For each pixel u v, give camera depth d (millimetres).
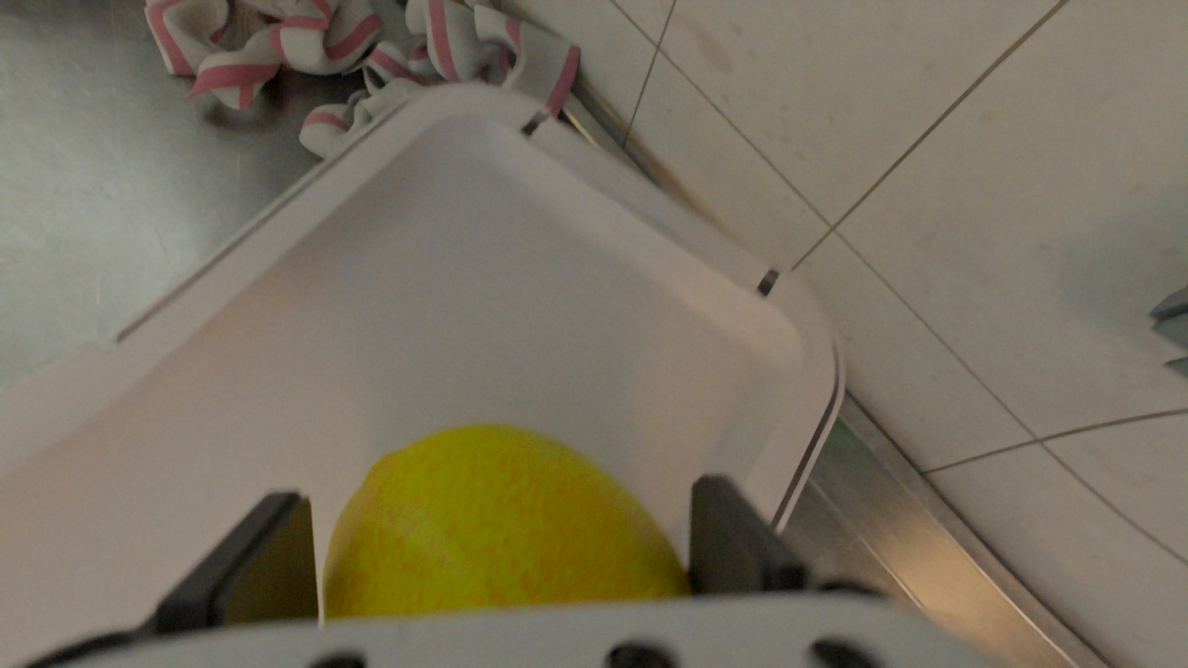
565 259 225
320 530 173
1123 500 397
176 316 174
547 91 564
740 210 513
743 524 107
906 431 505
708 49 448
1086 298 343
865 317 472
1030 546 470
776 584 94
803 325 218
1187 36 276
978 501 485
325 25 589
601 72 554
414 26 589
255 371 186
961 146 348
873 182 404
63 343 491
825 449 535
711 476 129
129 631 81
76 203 536
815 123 413
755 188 486
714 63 451
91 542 162
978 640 517
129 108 580
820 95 399
